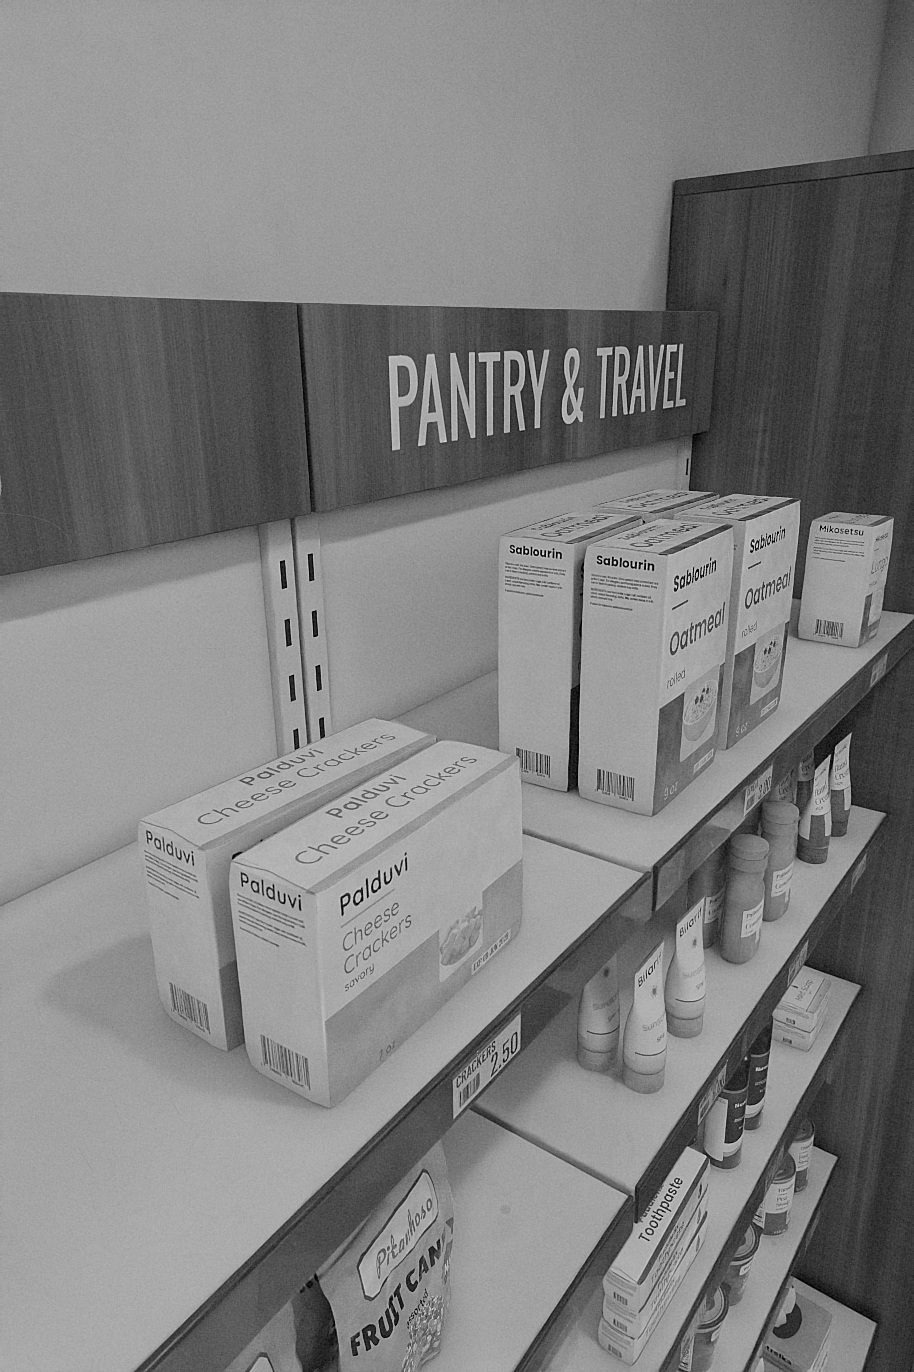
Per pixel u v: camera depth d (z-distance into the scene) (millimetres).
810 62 1667
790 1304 1576
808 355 1319
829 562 1174
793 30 1586
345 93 856
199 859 490
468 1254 753
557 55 1093
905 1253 1635
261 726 844
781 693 1042
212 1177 452
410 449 880
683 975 947
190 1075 514
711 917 1098
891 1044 1539
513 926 619
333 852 482
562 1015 1009
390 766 587
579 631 781
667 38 1276
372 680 955
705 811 787
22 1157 466
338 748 604
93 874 708
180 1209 436
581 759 799
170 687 756
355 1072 498
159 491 672
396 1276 622
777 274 1314
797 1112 1279
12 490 589
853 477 1329
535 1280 732
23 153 646
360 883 471
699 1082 919
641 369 1208
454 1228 774
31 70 641
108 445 634
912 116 1939
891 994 1515
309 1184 447
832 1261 1727
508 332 967
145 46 701
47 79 650
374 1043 508
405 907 507
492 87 1013
